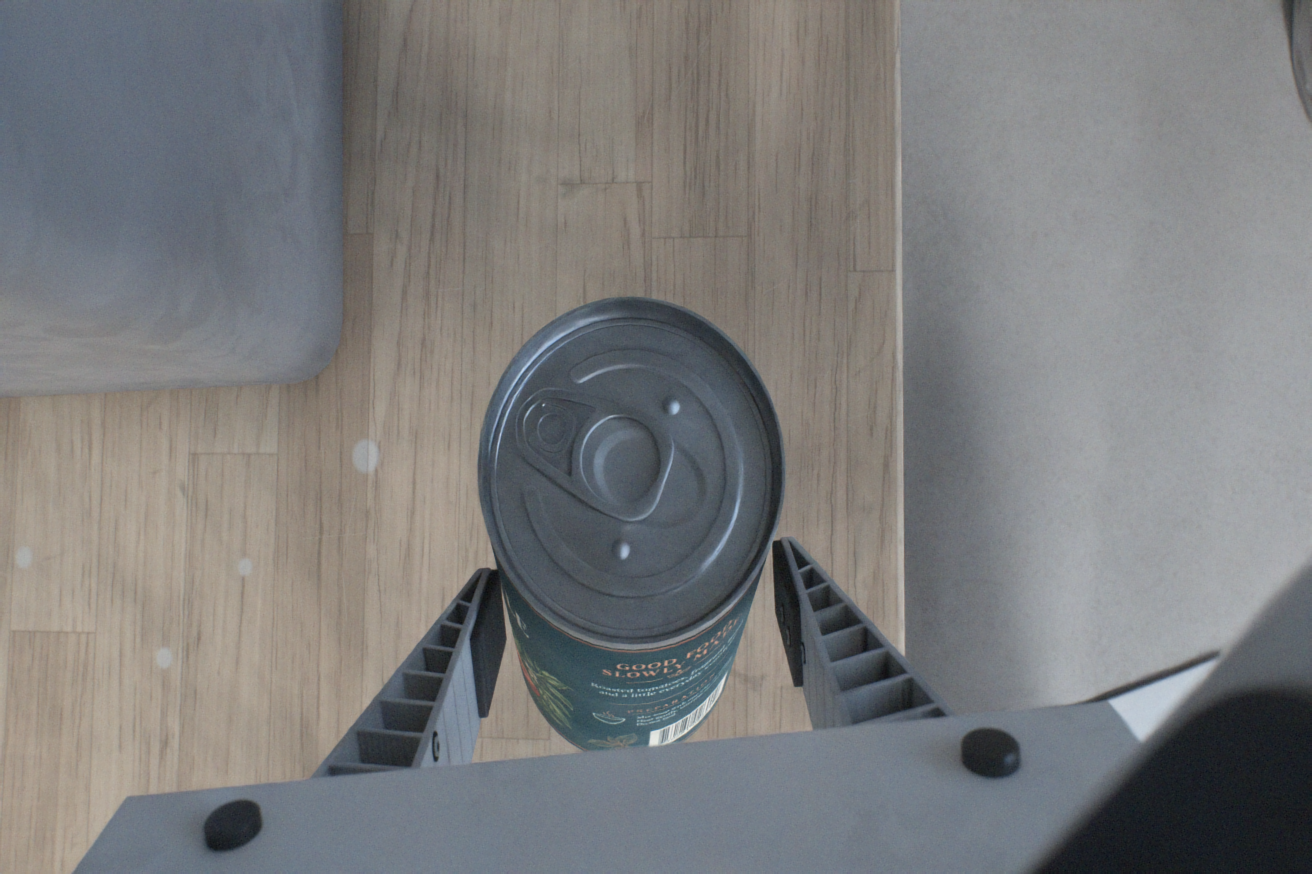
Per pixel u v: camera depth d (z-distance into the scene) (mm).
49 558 480
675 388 238
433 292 468
